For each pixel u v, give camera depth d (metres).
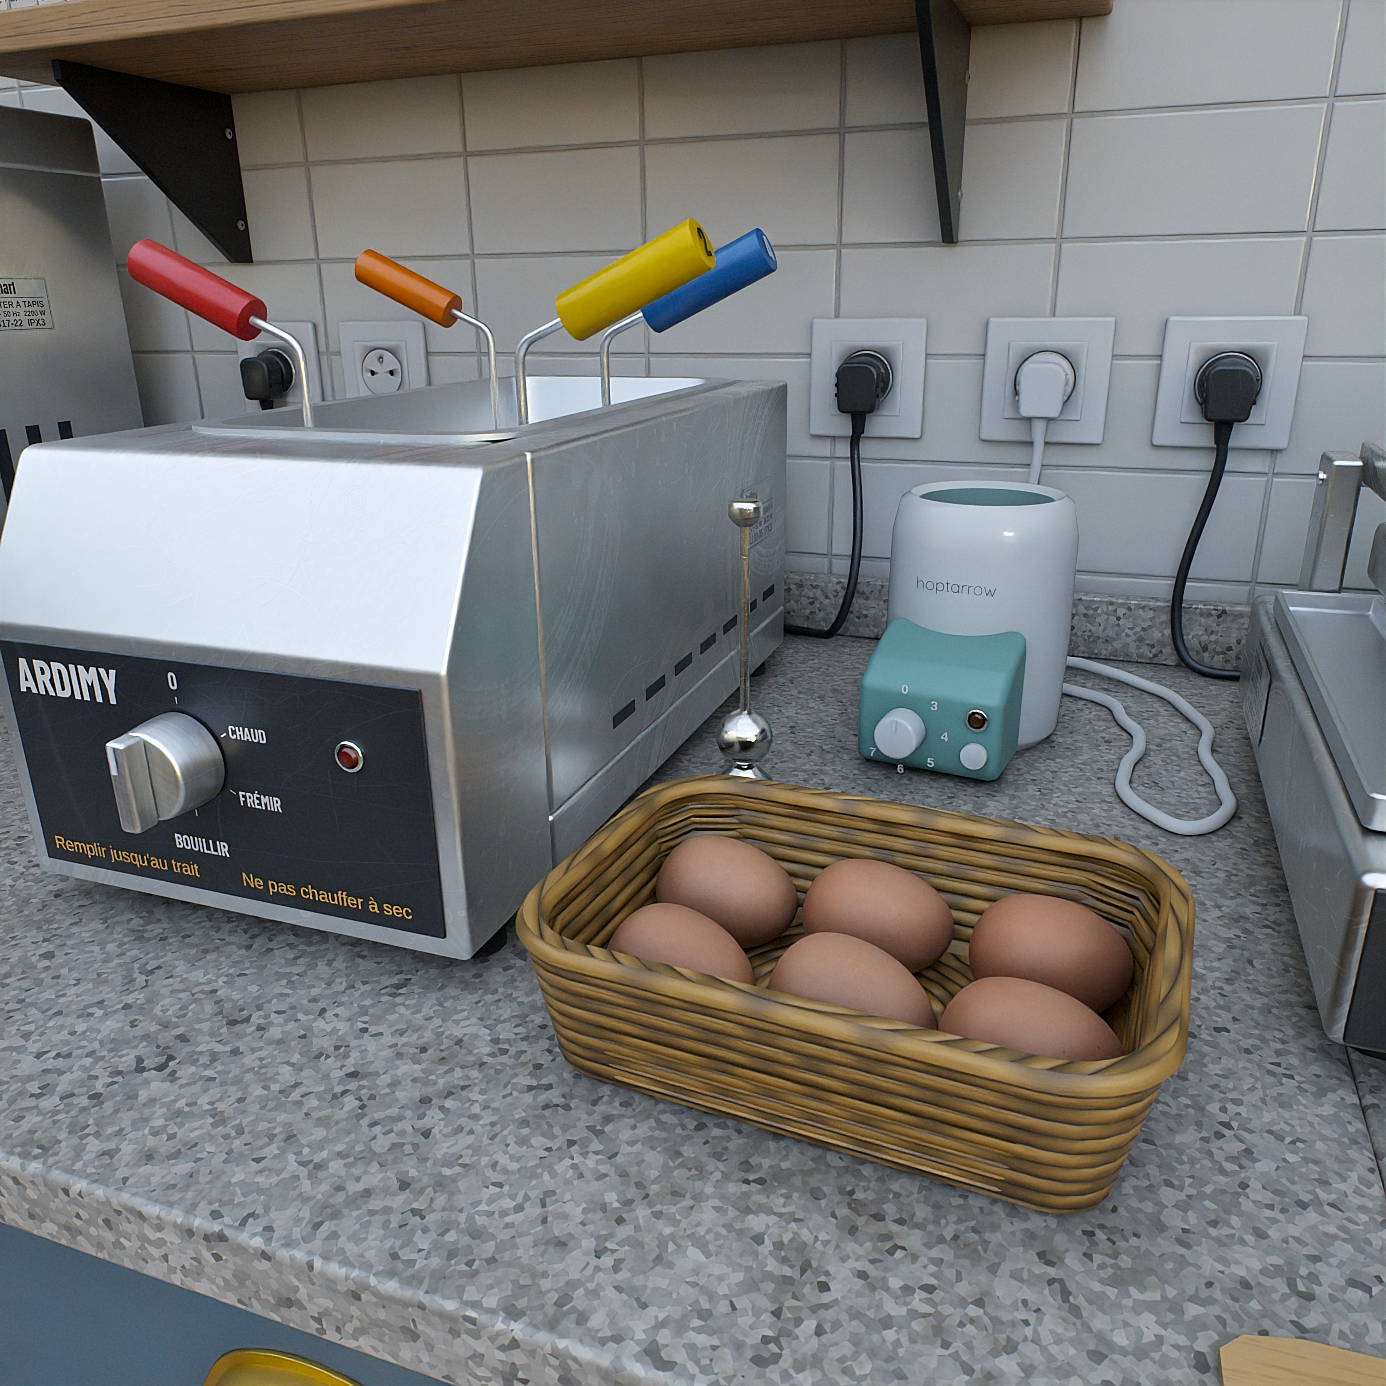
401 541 0.399
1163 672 0.777
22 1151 0.355
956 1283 0.303
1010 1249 0.314
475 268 0.907
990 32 0.729
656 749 0.584
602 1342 0.288
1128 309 0.753
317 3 0.673
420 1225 0.325
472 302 0.917
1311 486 0.749
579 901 0.406
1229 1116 0.362
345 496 0.410
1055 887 0.423
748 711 0.549
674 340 0.869
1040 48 0.722
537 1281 0.306
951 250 0.779
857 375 0.790
